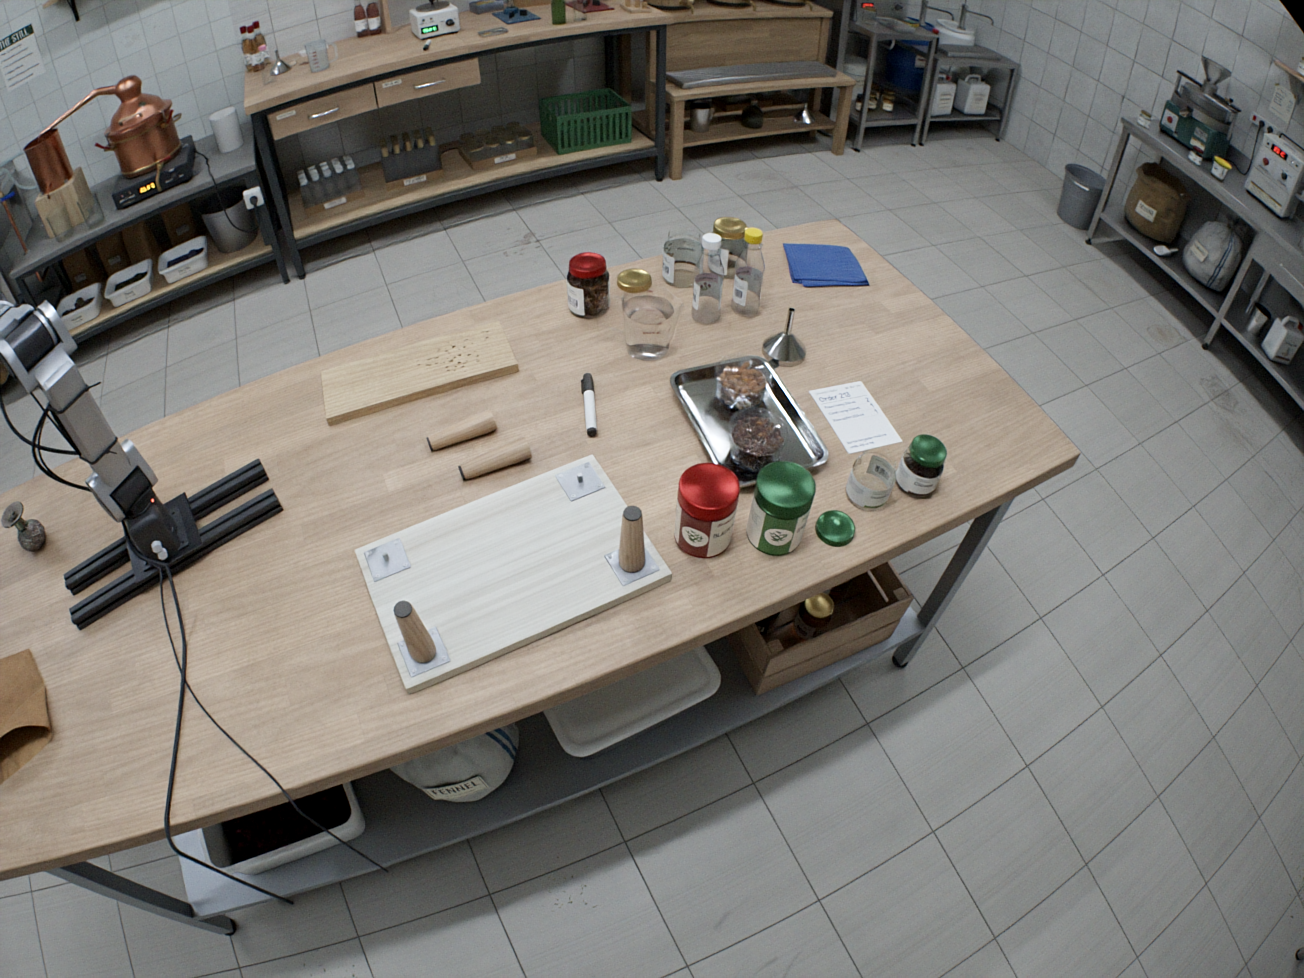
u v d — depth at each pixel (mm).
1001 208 3350
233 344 2733
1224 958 1206
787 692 1588
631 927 1485
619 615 992
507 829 1631
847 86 3262
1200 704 1689
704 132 3381
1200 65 2333
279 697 920
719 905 1509
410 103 3146
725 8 3033
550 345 1322
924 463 1042
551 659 955
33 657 942
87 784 823
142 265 2760
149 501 970
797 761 1715
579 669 946
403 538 1052
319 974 1394
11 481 2340
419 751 900
